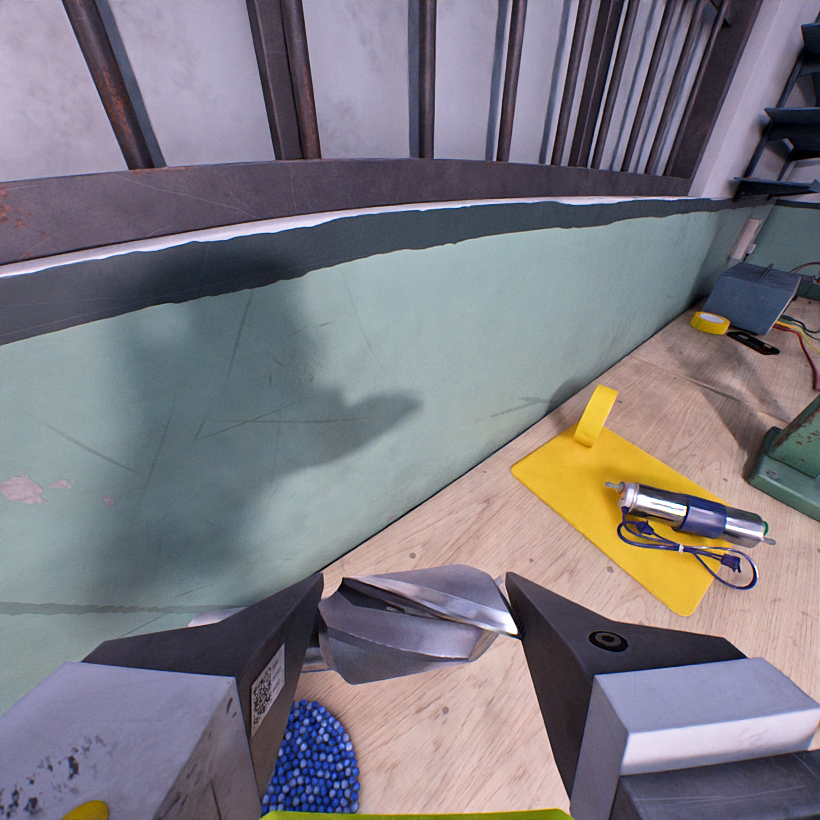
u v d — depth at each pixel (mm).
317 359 254
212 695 51
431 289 293
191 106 186
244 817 53
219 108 195
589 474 523
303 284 216
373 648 93
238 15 175
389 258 248
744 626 335
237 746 54
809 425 449
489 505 485
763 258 1618
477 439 509
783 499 462
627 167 477
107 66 133
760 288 909
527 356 478
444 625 97
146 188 158
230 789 50
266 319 212
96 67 132
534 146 387
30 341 138
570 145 427
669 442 584
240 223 197
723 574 384
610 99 376
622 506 442
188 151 197
